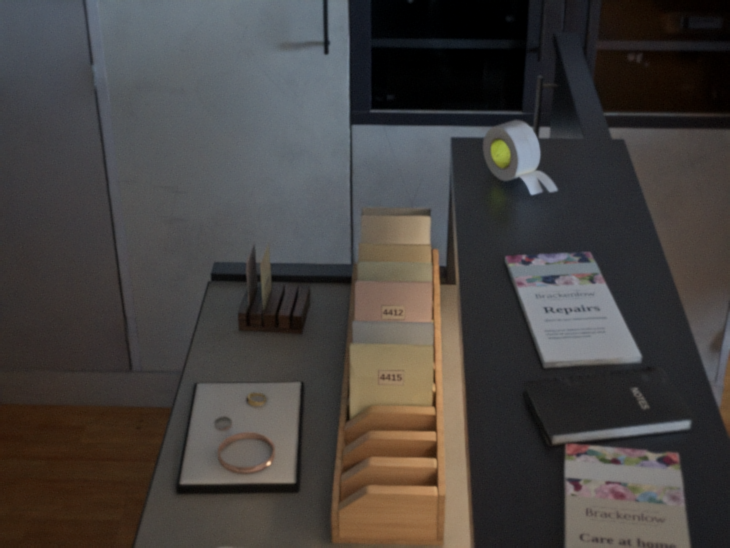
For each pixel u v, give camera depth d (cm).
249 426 144.2
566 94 201.3
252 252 164.0
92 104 250.8
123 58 245.2
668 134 249.2
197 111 250.7
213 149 255.0
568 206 148.8
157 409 290.1
